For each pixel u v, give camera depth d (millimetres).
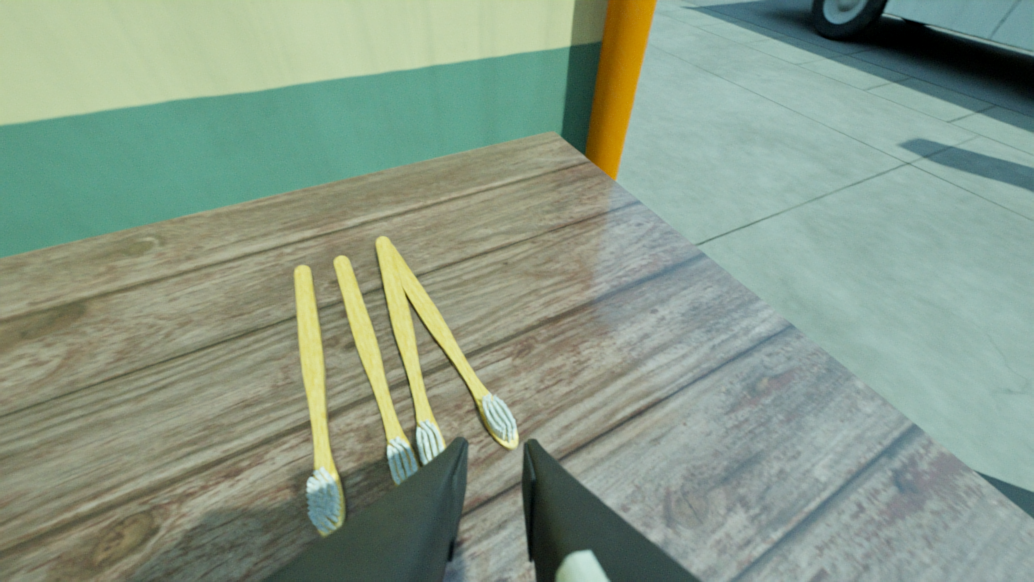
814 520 192
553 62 694
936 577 178
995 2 2915
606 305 281
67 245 304
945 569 180
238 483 195
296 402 224
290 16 491
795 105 2803
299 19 497
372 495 193
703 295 291
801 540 186
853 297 1548
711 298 289
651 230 341
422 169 394
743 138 2433
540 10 625
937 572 180
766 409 231
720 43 3738
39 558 172
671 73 3154
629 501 195
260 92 528
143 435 209
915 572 179
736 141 2403
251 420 217
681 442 216
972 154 2390
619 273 304
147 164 523
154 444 206
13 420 212
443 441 207
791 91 2980
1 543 175
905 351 1380
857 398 238
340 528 68
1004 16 2898
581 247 323
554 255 315
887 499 200
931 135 2548
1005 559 184
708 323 273
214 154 550
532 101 725
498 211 352
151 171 530
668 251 323
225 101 517
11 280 279
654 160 2216
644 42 643
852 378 247
